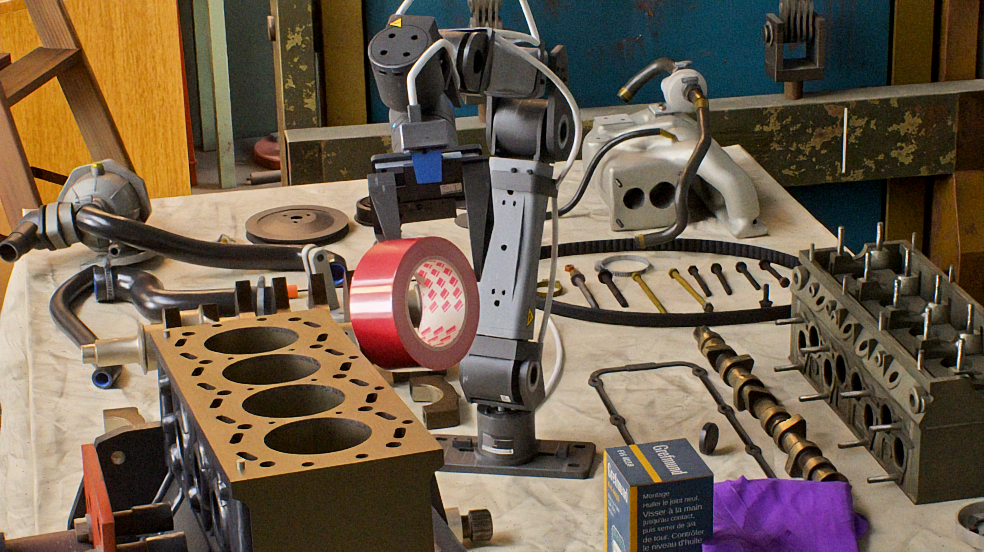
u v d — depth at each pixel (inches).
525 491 92.19
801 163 147.09
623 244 118.11
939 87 148.15
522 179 91.56
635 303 111.53
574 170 131.56
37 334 109.40
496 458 93.64
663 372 103.37
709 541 83.24
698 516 83.00
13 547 67.58
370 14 142.40
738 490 88.81
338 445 65.56
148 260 119.00
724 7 146.39
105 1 178.66
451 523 86.87
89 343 105.76
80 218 114.31
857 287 99.13
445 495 92.02
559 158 92.33
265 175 225.59
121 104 182.32
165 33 183.64
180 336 74.34
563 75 91.63
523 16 144.22
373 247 75.92
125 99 182.47
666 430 97.43
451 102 82.57
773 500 88.56
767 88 148.98
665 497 82.35
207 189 224.85
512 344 91.33
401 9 81.04
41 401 101.80
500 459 93.54
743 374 99.42
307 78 141.82
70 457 96.28
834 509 87.52
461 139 142.36
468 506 91.03
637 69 146.90
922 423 88.86
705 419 98.40
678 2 145.71
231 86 238.39
